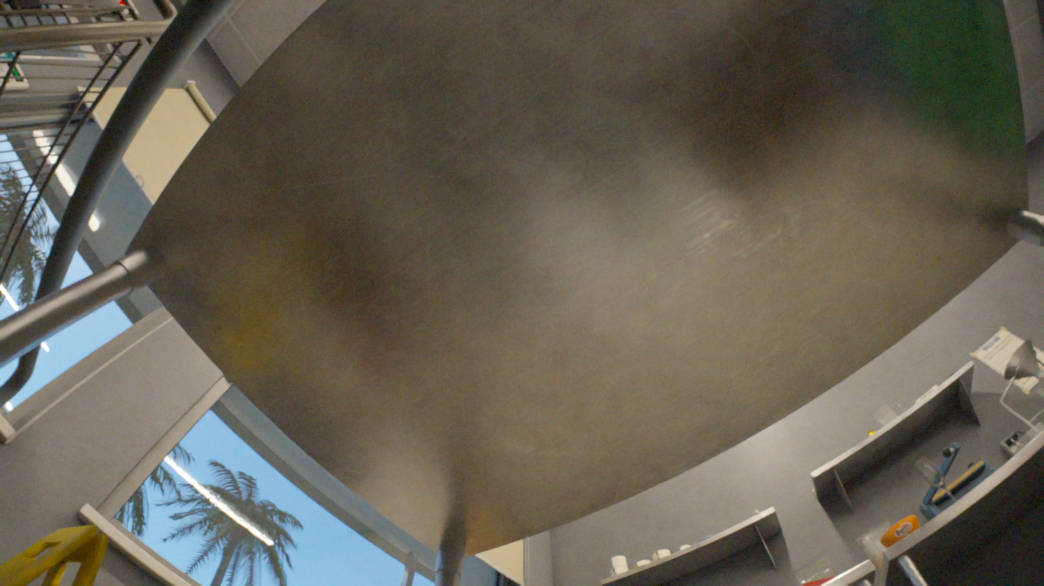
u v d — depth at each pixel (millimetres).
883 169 356
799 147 353
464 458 527
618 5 306
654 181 374
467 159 367
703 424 504
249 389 487
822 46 307
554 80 336
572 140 359
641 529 2204
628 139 358
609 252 404
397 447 521
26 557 246
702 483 2213
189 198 375
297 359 463
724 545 1678
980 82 297
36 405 619
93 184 356
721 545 1676
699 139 355
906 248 395
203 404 1121
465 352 454
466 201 384
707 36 314
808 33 303
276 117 344
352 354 458
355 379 473
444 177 374
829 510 1571
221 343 456
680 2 302
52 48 246
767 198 377
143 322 1042
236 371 475
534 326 440
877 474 1524
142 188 1147
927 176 354
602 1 305
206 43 1902
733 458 2214
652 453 525
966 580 885
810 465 1835
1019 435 1077
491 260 409
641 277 416
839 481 1525
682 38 316
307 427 512
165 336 1045
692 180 372
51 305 250
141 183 1149
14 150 299
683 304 428
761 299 426
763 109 339
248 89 331
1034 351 1040
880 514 1370
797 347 454
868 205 374
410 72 332
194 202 378
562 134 357
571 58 328
